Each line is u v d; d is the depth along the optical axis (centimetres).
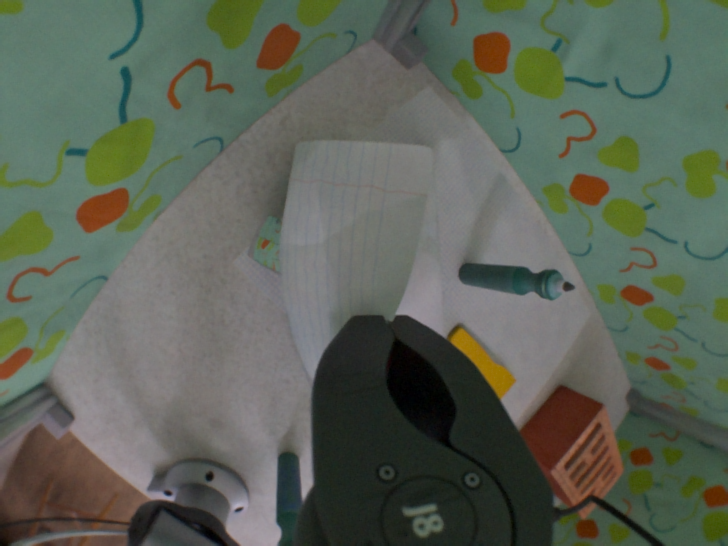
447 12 22.1
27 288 12.3
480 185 32.7
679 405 33.3
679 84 11.5
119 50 8.3
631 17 11.0
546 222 35.6
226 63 15.6
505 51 21.7
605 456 31.4
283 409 28.5
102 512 74.5
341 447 6.9
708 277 18.5
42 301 14.7
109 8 6.2
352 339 11.7
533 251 35.1
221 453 26.9
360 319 13.7
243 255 27.0
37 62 5.2
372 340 11.8
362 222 14.5
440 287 26.1
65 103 7.8
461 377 9.6
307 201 15.5
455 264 32.3
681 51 9.8
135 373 24.5
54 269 14.4
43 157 8.5
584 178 25.9
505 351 34.8
